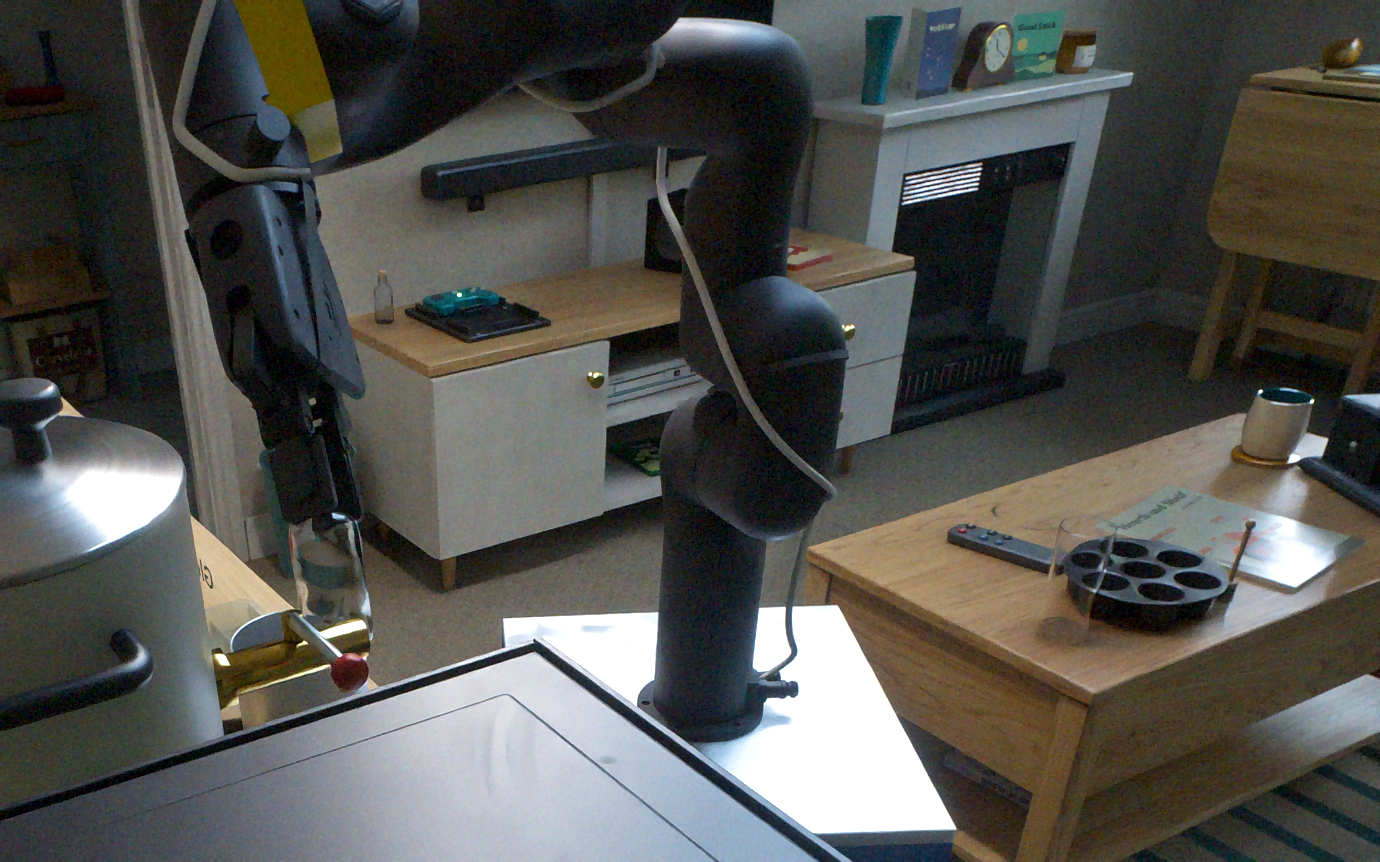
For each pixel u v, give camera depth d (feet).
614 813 1.236
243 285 2.335
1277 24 11.983
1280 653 5.951
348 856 1.204
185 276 8.978
